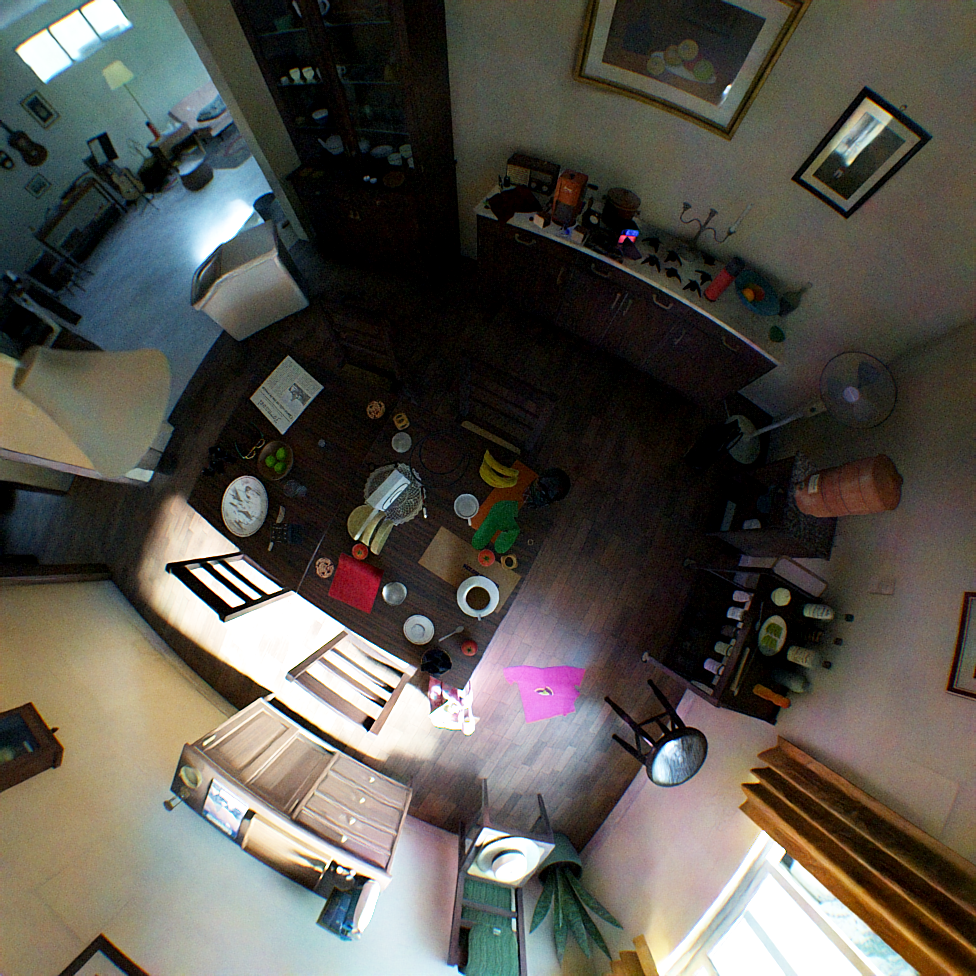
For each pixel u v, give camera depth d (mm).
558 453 2050
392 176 1448
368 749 1664
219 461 1218
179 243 2544
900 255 727
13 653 791
